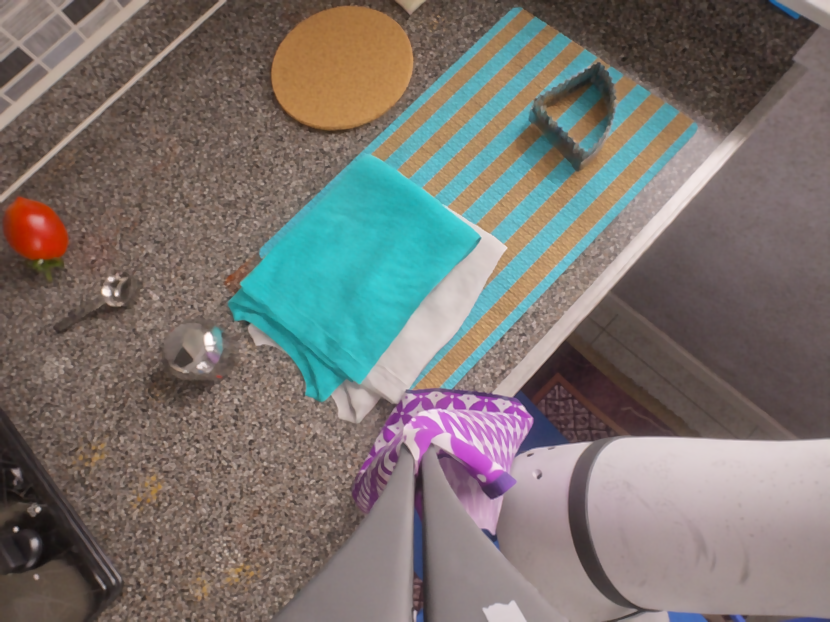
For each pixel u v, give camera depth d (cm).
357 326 48.9
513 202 52.6
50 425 52.8
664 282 108.2
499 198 52.9
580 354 135.6
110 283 55.0
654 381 132.2
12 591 44.9
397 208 51.1
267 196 56.8
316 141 57.9
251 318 52.3
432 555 9.7
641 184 51.4
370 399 48.3
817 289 76.5
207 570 47.2
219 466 49.6
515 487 42.7
